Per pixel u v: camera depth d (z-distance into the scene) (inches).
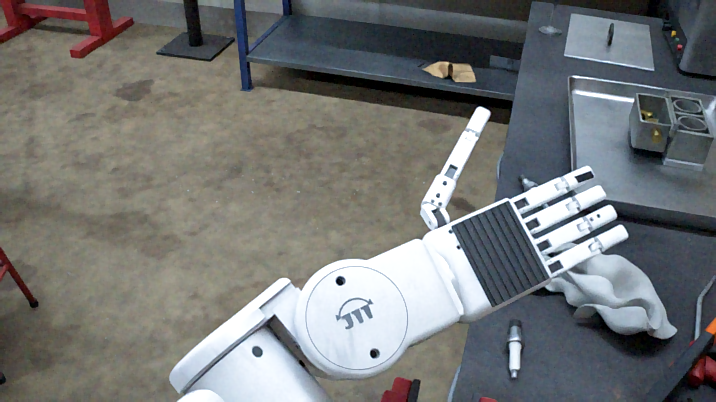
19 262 83.59
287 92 124.32
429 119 116.78
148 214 92.57
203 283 81.35
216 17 146.36
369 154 106.77
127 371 69.80
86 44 137.51
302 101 121.42
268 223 91.48
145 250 86.20
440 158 106.22
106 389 67.76
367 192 98.04
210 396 16.16
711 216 34.73
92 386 68.00
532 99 48.37
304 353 16.56
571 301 30.53
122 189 97.44
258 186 98.76
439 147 109.01
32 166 102.12
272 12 141.44
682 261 33.65
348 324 16.50
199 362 16.16
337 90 125.39
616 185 39.05
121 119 114.86
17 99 120.74
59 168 101.78
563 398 26.51
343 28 132.11
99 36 141.23
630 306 28.38
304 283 81.77
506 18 127.43
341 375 16.14
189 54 136.35
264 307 17.07
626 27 61.00
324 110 118.72
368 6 134.30
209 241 88.02
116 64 133.78
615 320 28.21
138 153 105.75
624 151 42.31
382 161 105.12
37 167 101.91
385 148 108.39
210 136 110.51
